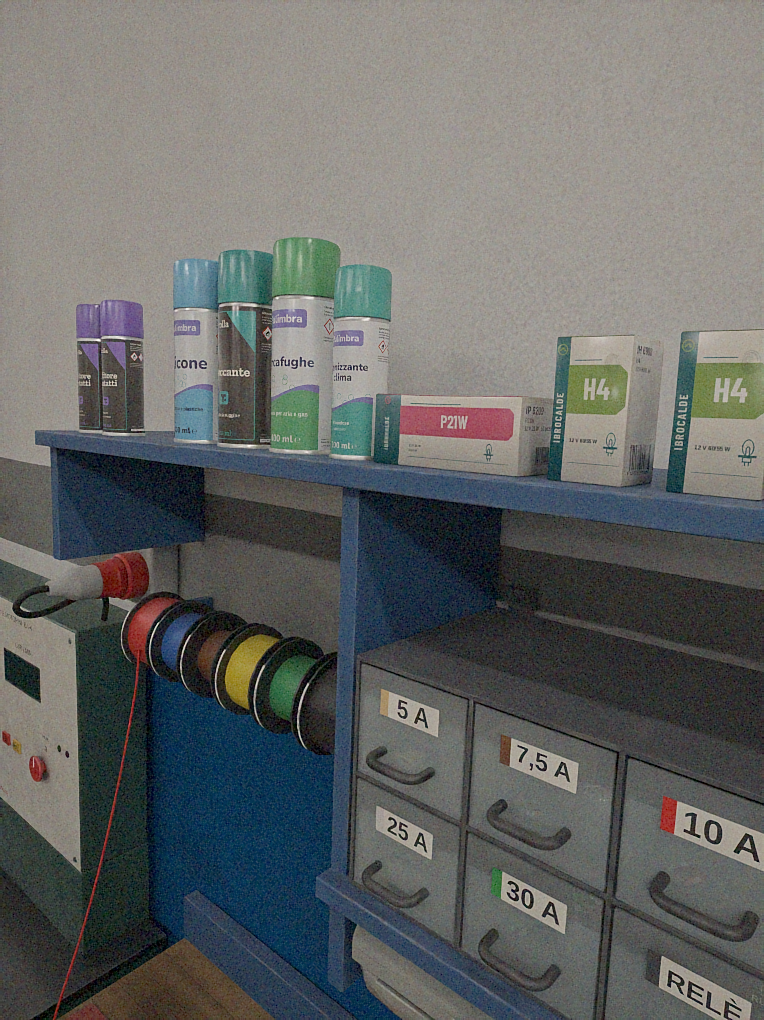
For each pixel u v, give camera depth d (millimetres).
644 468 475
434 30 778
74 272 1355
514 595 745
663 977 441
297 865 1061
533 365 733
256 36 965
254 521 1059
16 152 1471
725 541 625
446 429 534
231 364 706
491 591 773
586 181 680
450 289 792
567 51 681
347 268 588
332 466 575
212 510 1127
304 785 1035
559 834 469
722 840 410
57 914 1296
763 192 583
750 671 595
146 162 1164
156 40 1116
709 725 485
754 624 615
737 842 405
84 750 1191
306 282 634
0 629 1362
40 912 1344
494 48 732
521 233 729
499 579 783
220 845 1193
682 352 419
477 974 531
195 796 1232
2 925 1308
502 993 515
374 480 546
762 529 370
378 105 837
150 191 1164
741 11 583
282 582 1028
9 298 1556
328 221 907
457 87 765
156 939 1286
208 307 750
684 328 632
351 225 881
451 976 538
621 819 456
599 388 454
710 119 604
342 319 596
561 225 700
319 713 761
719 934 389
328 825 1007
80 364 905
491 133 742
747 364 398
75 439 863
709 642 641
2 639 1360
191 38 1058
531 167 716
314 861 1034
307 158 922
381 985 600
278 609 1040
